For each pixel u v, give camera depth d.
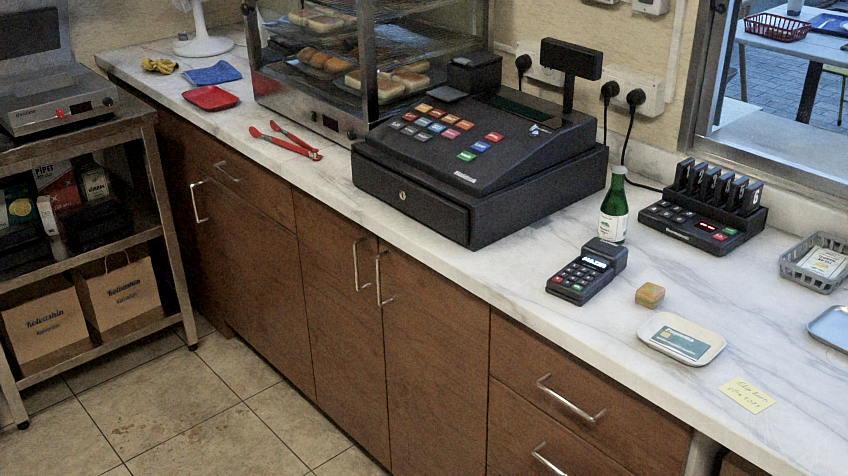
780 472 1.123
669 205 1.687
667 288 1.476
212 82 2.474
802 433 1.153
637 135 1.871
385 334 1.923
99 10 2.745
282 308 2.353
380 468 2.325
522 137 1.670
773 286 1.476
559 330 1.382
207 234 2.617
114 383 2.671
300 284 2.197
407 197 1.685
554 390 1.493
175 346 2.837
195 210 2.515
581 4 1.862
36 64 2.408
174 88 2.458
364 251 1.859
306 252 2.097
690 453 1.308
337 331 2.122
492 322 1.568
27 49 2.332
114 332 2.616
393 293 1.825
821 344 1.327
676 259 1.562
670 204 1.688
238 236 2.418
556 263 1.557
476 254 1.592
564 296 1.446
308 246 2.075
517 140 1.665
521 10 2.011
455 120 1.766
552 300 1.450
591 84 1.923
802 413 1.188
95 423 2.508
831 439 1.142
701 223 1.621
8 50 2.295
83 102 2.251
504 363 1.586
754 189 1.571
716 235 1.572
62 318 2.516
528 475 1.662
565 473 1.505
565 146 1.689
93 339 2.586
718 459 1.384
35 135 2.210
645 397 1.277
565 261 1.563
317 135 2.123
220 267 2.633
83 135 2.243
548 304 1.440
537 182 1.647
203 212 2.574
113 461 2.368
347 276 1.968
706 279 1.500
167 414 2.537
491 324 1.573
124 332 2.615
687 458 1.310
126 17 2.815
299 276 2.183
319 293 2.124
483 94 1.850
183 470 2.333
